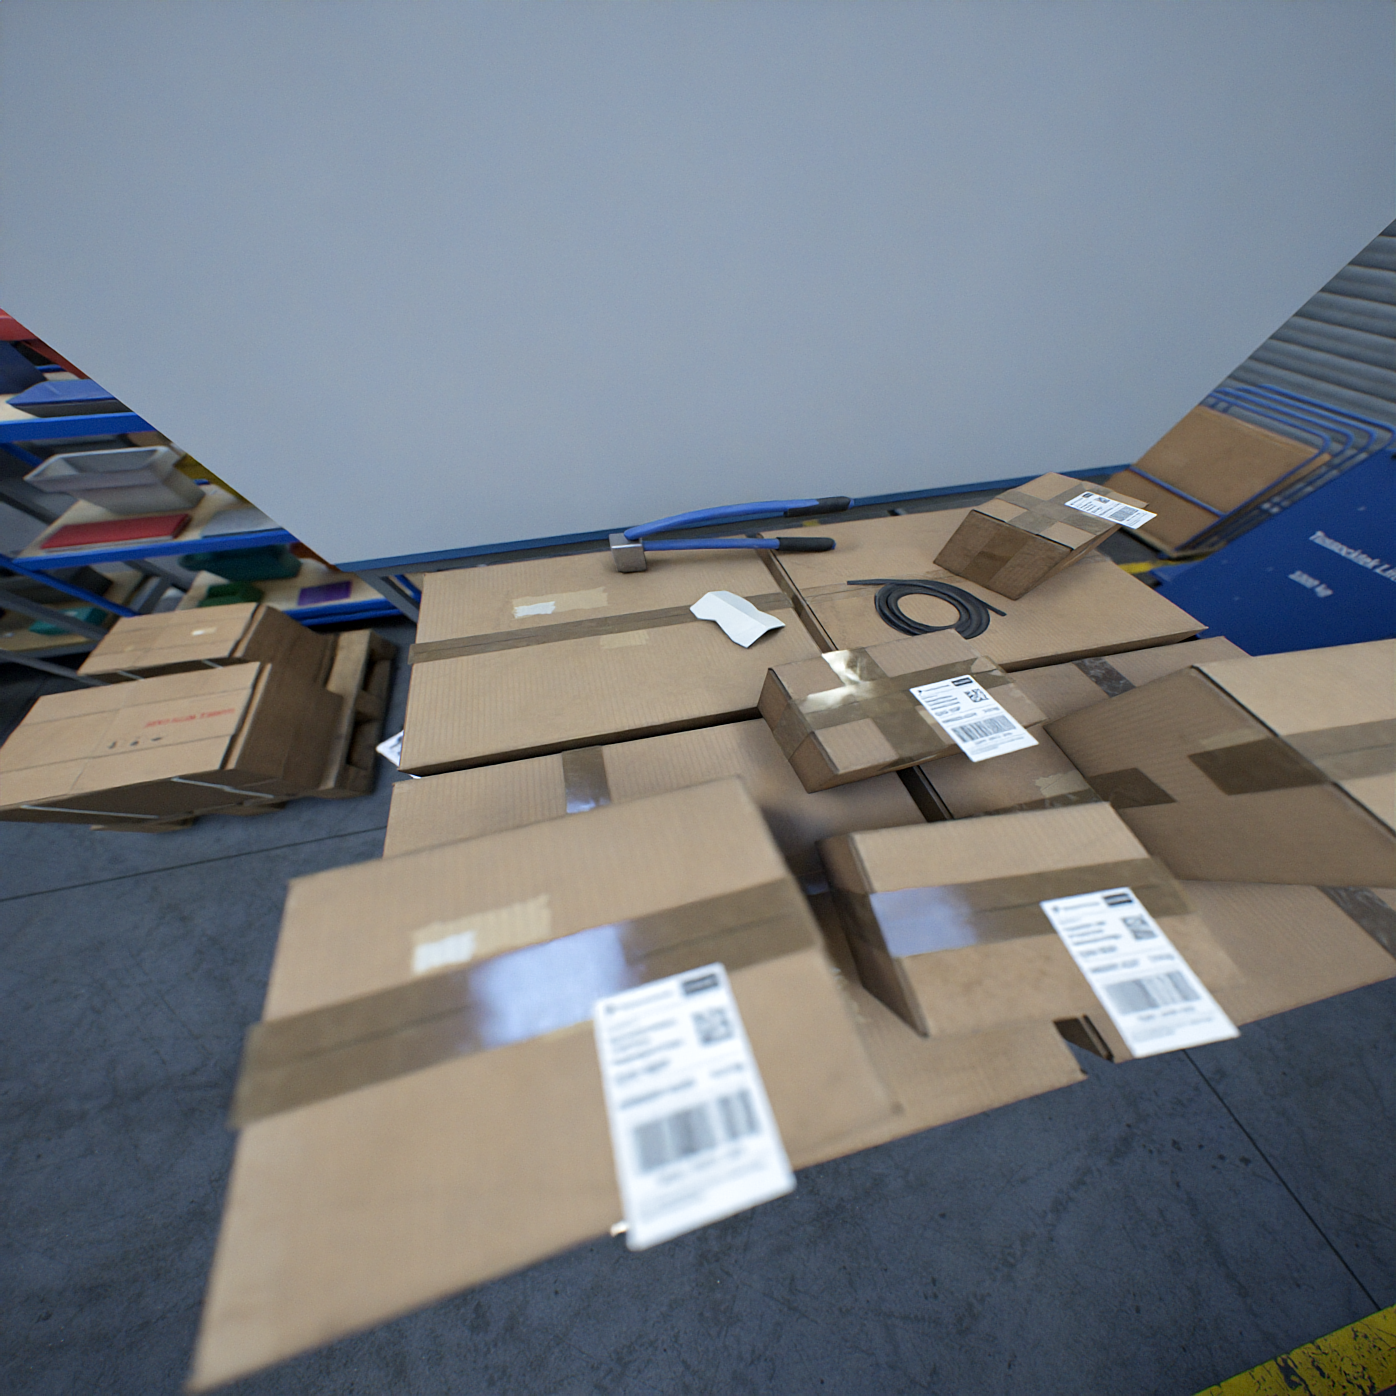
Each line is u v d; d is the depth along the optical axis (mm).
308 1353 682
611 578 674
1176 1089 871
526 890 244
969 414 786
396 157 387
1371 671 344
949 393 737
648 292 517
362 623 1690
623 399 626
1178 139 496
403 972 220
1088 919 283
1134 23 410
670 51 368
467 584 665
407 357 523
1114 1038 333
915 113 432
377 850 1158
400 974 219
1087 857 309
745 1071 196
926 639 441
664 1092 191
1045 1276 729
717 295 535
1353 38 452
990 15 388
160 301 436
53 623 1266
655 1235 167
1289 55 453
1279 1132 834
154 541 1154
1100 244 578
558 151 404
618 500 789
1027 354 702
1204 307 695
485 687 542
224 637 1137
